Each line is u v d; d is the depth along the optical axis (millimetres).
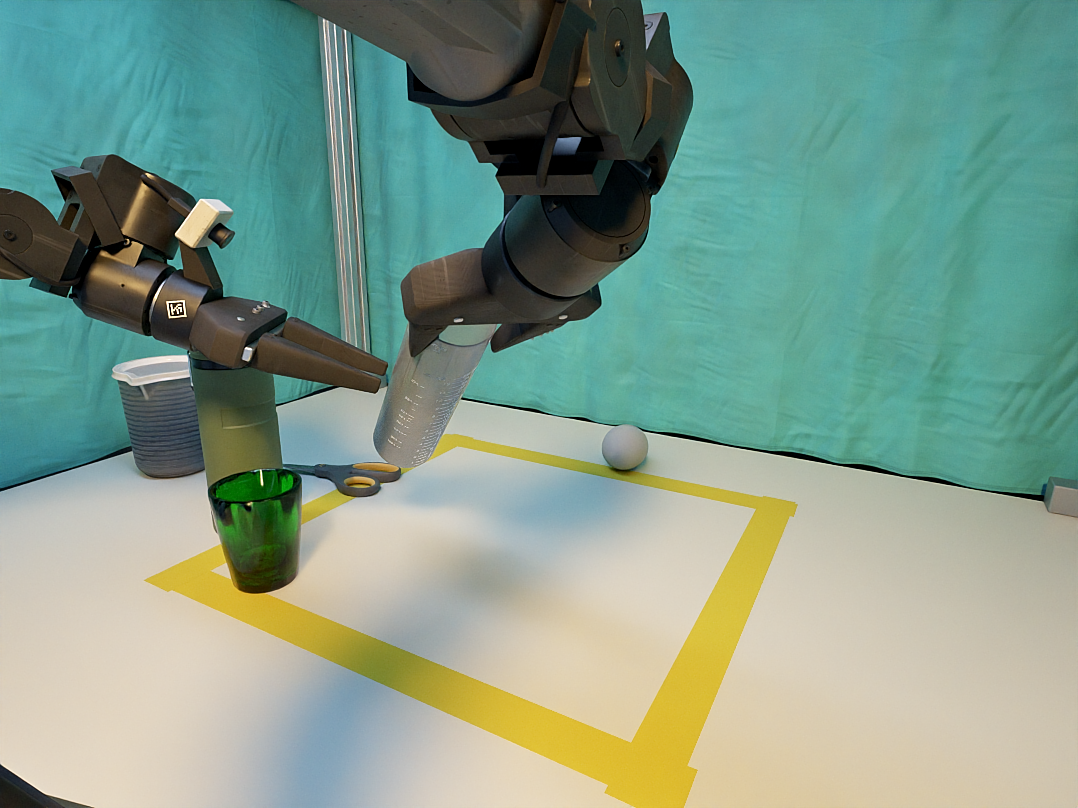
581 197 291
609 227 294
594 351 1096
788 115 874
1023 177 775
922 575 658
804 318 934
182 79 962
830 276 907
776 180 901
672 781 416
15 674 503
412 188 1203
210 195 1032
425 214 1194
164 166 954
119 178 475
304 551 688
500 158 281
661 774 421
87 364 902
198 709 471
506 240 329
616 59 236
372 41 199
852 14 818
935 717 473
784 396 970
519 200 323
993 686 505
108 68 876
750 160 911
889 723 467
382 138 1200
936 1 775
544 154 246
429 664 520
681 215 974
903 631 570
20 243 428
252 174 1084
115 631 555
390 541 711
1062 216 761
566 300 345
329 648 537
